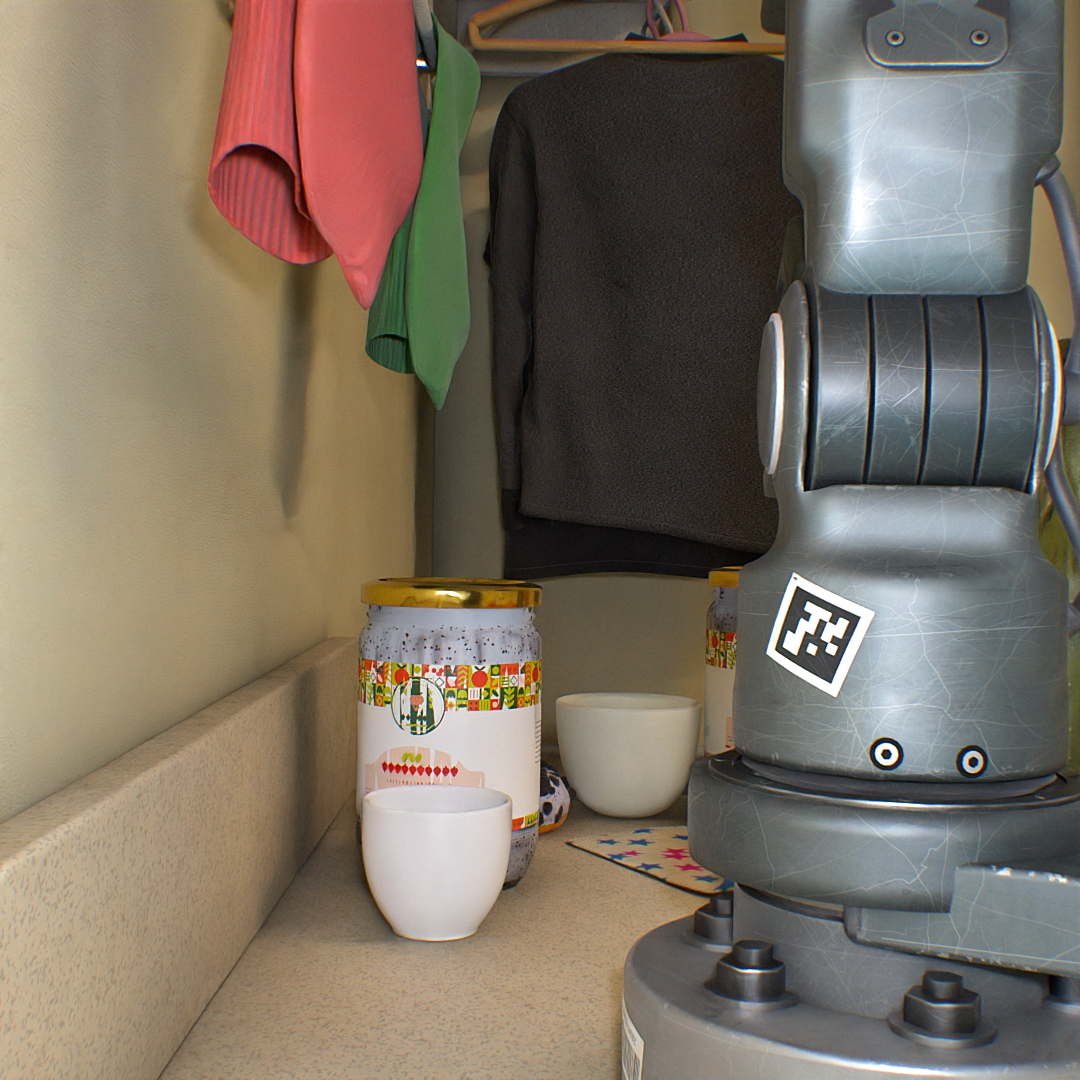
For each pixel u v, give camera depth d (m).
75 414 0.405
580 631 1.834
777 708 0.378
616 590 1.834
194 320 0.543
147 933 0.416
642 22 1.790
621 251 1.458
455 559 1.833
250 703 0.575
